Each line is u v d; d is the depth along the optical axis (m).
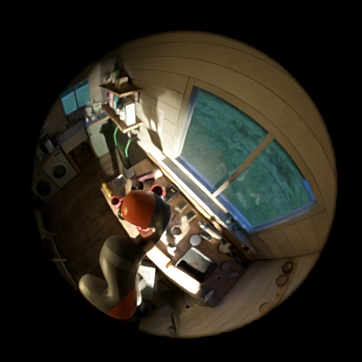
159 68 0.396
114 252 0.225
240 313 0.315
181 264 0.761
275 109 0.229
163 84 0.475
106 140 1.827
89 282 0.152
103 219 1.509
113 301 0.137
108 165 1.992
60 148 0.996
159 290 1.119
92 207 1.533
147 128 0.883
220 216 0.772
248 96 0.272
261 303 0.285
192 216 0.934
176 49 0.250
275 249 0.548
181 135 0.695
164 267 0.724
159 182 1.075
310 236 0.273
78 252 1.049
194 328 0.339
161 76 0.437
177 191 1.017
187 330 0.330
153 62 0.375
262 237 0.610
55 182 1.189
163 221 0.331
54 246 0.718
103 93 1.211
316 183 0.211
